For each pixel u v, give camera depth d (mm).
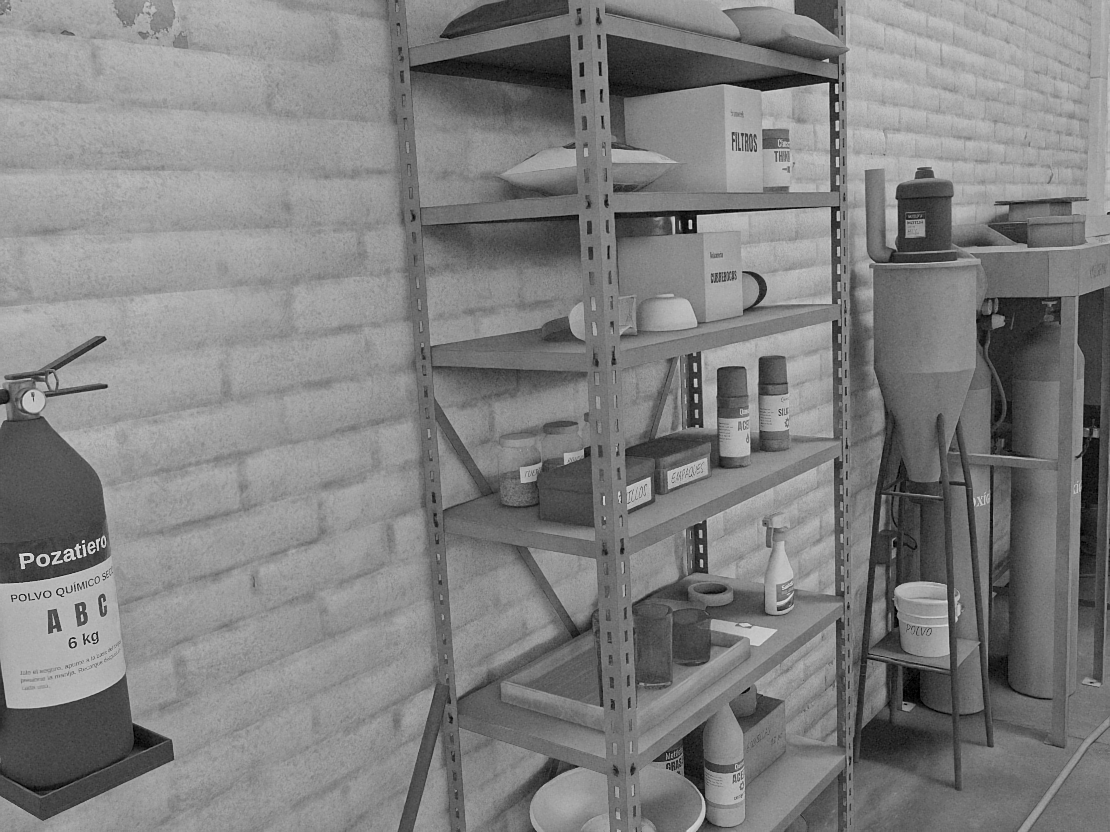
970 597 3706
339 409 1772
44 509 1225
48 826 1425
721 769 2181
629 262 2147
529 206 1669
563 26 1576
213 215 1563
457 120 1958
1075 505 3762
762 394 2284
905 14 3653
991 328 3579
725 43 1856
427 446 1892
